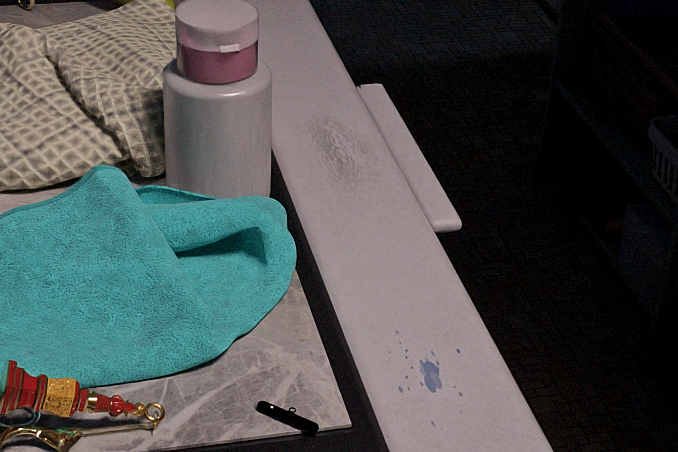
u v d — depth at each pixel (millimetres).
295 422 566
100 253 632
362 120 816
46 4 948
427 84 2996
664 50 2137
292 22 941
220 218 649
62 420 565
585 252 2422
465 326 637
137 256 622
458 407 585
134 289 615
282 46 905
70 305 621
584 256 2410
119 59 800
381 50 3144
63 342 602
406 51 3145
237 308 628
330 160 771
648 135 2186
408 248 694
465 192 2589
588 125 2399
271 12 954
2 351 585
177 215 649
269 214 654
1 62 777
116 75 791
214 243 671
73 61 768
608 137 2336
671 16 2027
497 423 577
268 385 592
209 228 648
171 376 594
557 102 2569
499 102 2934
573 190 2461
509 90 2988
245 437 561
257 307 631
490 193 2590
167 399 580
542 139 2549
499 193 2592
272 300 637
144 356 590
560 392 2071
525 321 2229
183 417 571
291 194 739
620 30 2201
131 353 591
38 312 622
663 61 2100
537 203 2565
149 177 744
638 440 1982
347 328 633
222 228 648
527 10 3395
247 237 666
